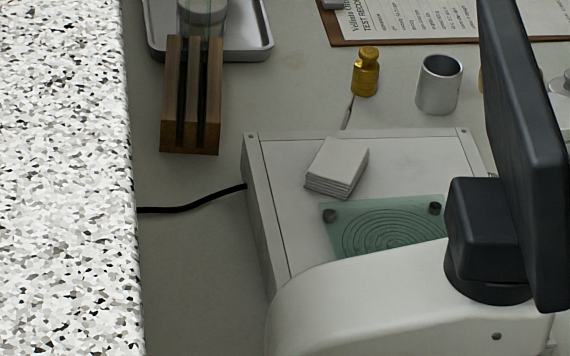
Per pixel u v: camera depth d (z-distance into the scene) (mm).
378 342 872
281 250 1306
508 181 835
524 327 872
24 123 611
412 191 1386
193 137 1466
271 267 1292
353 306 884
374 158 1419
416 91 1573
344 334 871
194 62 1530
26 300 532
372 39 1661
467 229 839
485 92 883
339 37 1659
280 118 1540
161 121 1453
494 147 882
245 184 1412
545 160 729
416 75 1623
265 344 941
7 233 558
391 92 1594
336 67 1620
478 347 881
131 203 579
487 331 872
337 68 1619
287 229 1328
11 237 557
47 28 665
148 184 1438
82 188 582
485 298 864
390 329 868
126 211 574
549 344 1248
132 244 561
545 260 771
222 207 1422
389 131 1455
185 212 1412
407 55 1651
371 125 1545
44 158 594
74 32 664
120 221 570
